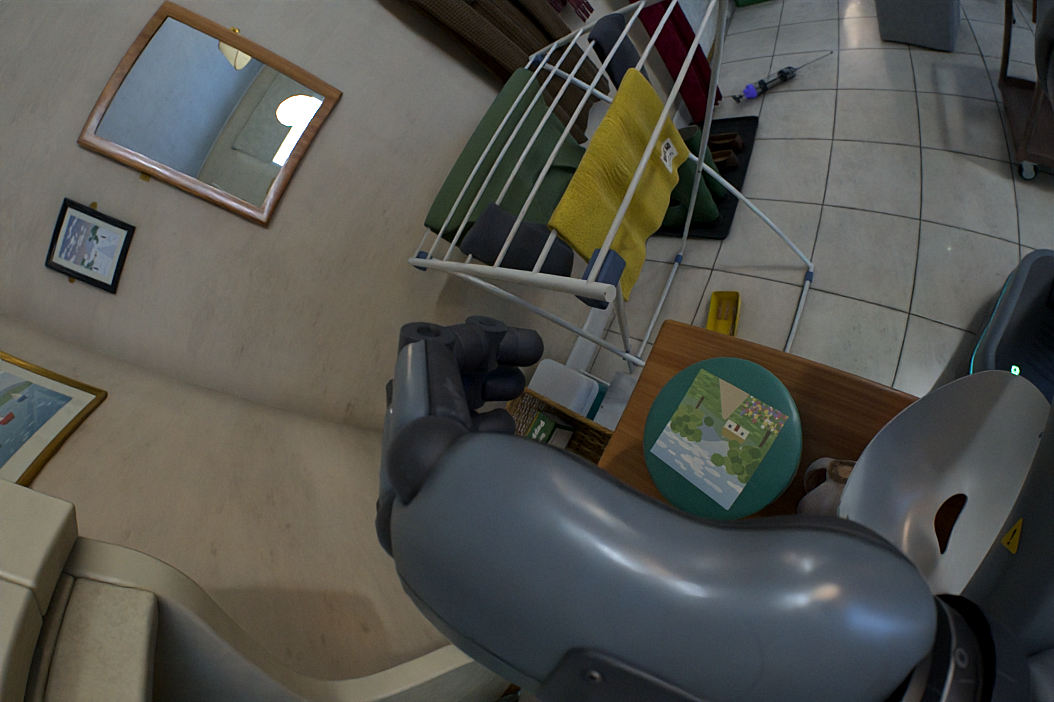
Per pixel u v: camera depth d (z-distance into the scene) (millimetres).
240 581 294
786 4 1105
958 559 92
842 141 873
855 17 802
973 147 489
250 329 680
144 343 509
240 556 327
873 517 116
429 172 839
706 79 1180
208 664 87
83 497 204
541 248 519
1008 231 422
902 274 691
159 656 70
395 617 385
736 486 147
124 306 457
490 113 634
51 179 243
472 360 108
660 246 1380
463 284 1021
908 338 658
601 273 302
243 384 700
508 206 709
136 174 392
